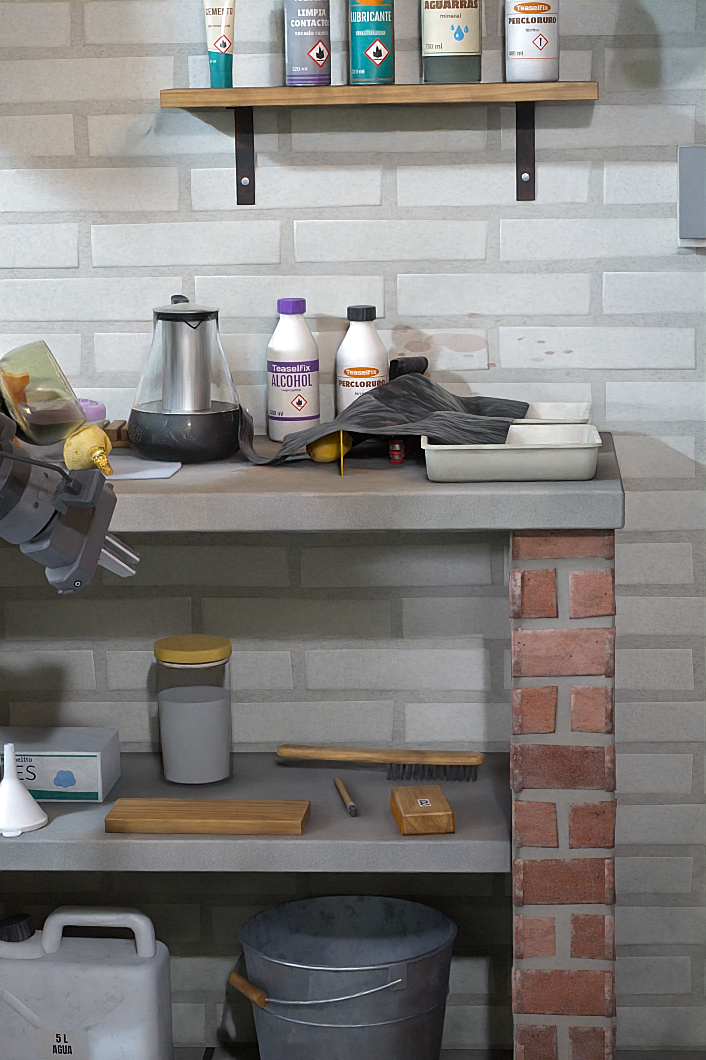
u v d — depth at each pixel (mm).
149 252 3345
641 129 3274
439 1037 3244
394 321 3341
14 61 3313
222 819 3094
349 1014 3146
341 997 3124
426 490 2925
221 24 3212
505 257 3315
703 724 3409
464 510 2918
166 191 3329
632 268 3308
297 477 3032
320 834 3088
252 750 3459
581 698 2980
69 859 3089
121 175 3329
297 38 3193
